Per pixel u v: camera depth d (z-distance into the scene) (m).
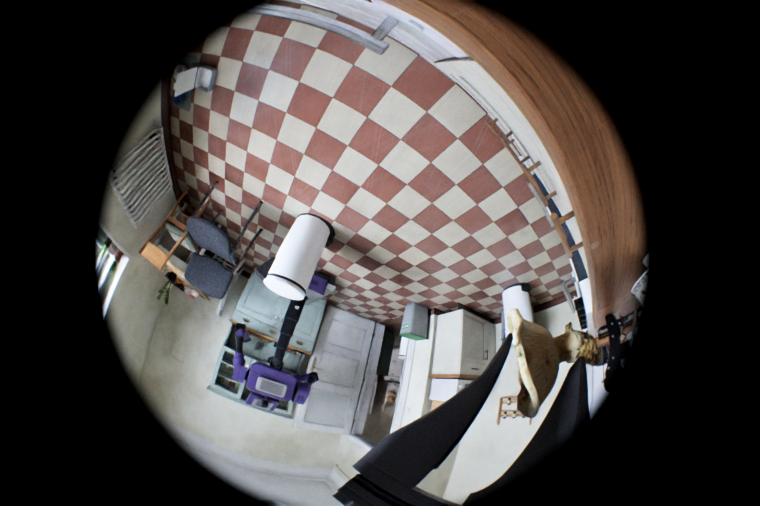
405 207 1.266
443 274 1.802
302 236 1.359
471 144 0.825
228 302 2.524
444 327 2.208
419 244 1.532
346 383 2.669
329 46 0.537
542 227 1.083
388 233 1.502
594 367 0.678
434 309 2.442
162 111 0.630
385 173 1.090
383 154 0.992
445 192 1.104
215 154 1.098
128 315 0.950
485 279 1.735
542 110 0.053
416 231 1.424
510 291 1.715
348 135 0.931
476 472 1.154
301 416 2.078
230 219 1.761
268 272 1.208
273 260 1.260
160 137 0.726
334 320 3.069
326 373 2.604
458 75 0.313
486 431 1.543
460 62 0.166
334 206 1.380
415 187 1.125
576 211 0.107
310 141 0.986
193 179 1.338
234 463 1.182
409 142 0.905
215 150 1.067
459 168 0.955
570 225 0.338
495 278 1.689
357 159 1.046
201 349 1.969
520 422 1.280
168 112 0.703
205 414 1.495
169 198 1.357
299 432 2.141
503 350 0.068
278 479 1.283
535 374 0.051
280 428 2.032
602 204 0.072
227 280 1.427
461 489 1.050
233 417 1.738
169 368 1.490
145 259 1.220
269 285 1.238
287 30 0.444
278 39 0.481
